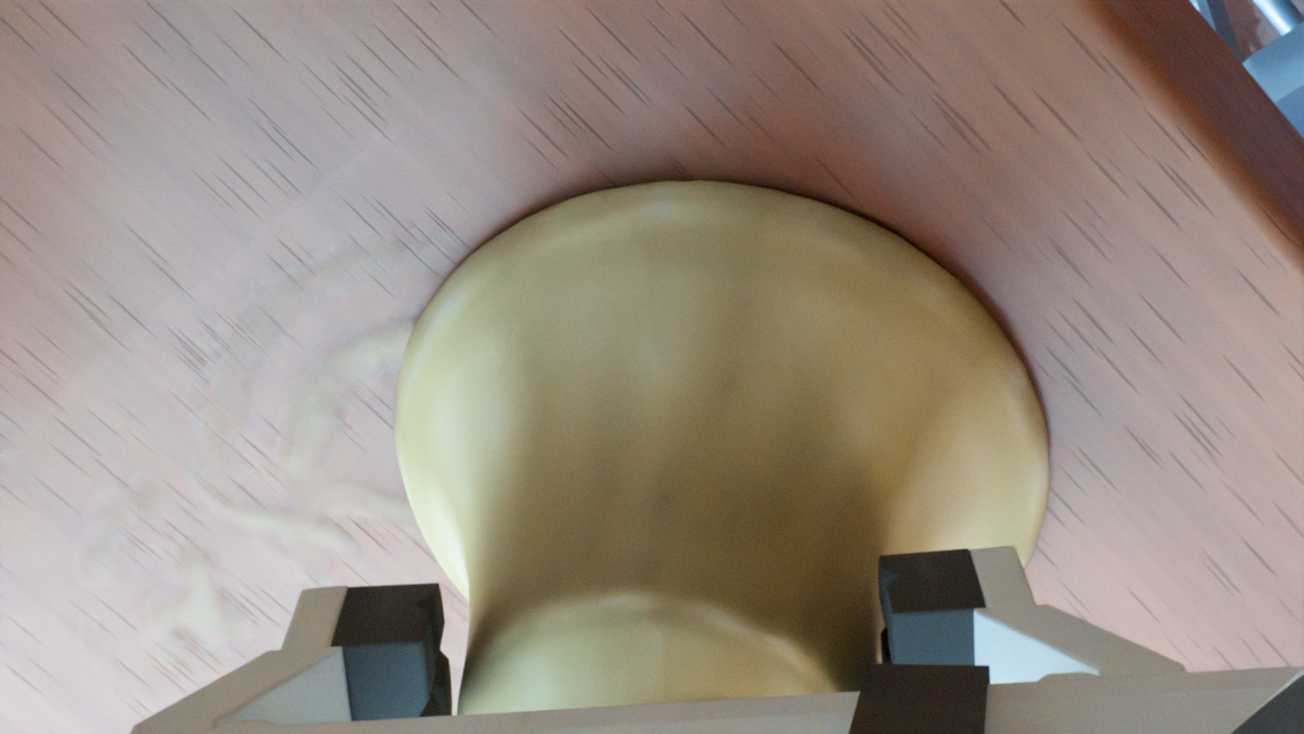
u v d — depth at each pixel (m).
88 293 0.284
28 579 0.315
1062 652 0.212
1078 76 0.246
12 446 0.301
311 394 0.288
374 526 0.300
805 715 0.187
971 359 0.261
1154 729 0.182
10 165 0.274
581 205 0.262
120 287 0.283
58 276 0.283
